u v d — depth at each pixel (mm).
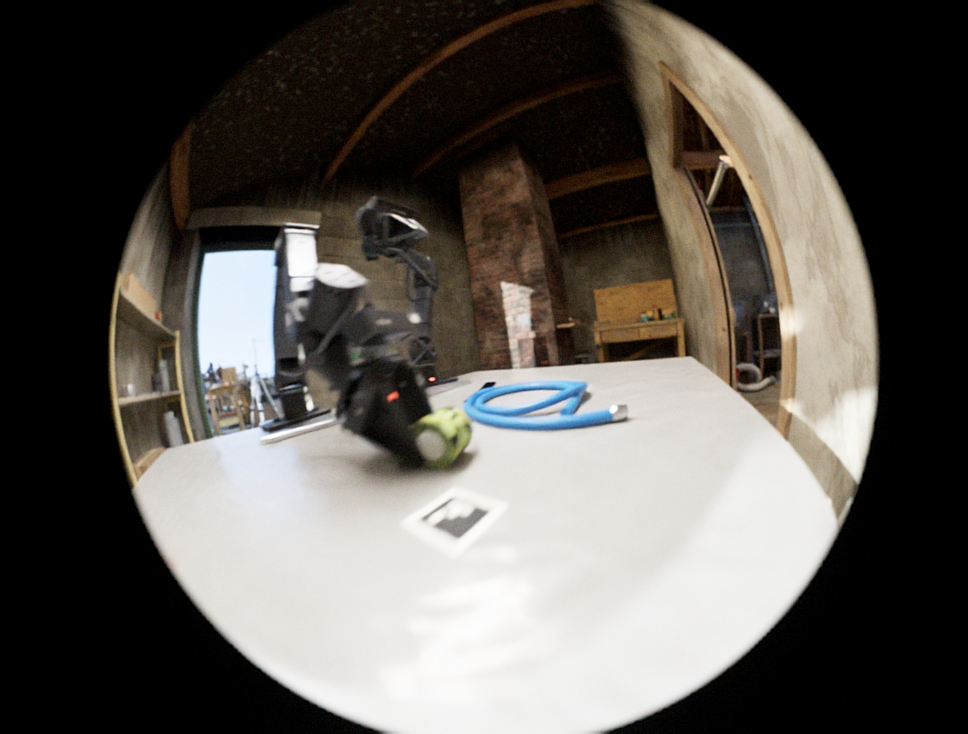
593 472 186
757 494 74
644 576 70
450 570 101
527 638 53
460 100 1337
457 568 103
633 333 2547
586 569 88
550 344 1970
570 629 53
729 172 1391
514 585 87
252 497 136
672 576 61
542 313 1974
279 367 378
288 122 615
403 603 73
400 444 230
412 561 107
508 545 120
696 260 1428
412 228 426
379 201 430
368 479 214
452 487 197
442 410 263
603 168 2173
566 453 233
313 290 207
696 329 1866
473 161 2130
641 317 2940
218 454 211
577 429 291
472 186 2194
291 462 240
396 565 102
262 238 1279
